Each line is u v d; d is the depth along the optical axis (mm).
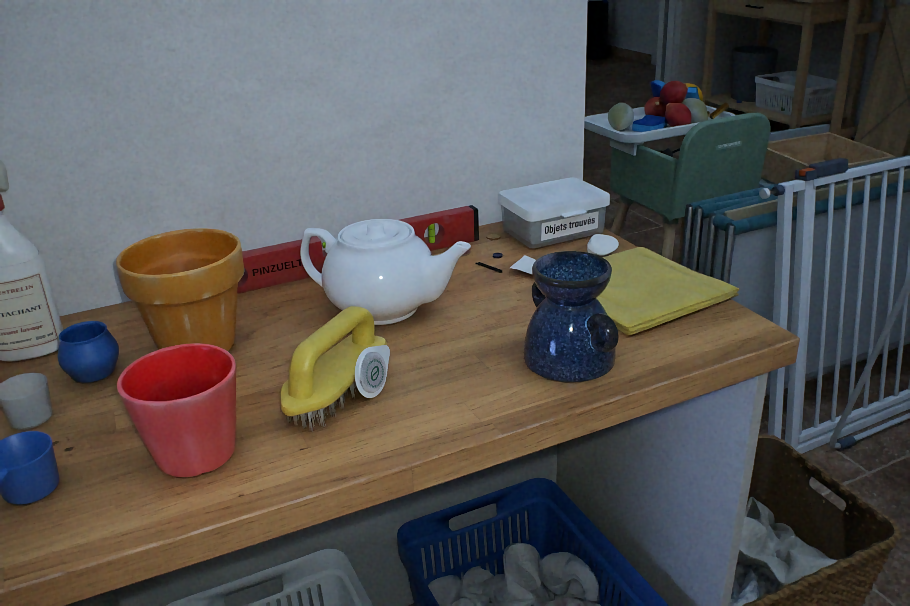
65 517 722
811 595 1442
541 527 1573
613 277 1104
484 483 1536
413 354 959
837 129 4190
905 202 2161
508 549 1475
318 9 1090
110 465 788
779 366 960
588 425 857
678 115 2301
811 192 1874
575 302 865
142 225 1103
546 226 1210
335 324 855
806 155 2743
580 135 1352
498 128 1281
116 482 764
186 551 704
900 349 2196
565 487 1587
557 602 1409
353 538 1451
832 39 4438
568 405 851
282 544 1388
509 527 1614
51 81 985
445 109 1229
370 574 1504
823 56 4520
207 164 1109
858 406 2307
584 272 918
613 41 7302
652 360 924
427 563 1486
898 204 2032
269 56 1087
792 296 2041
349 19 1114
